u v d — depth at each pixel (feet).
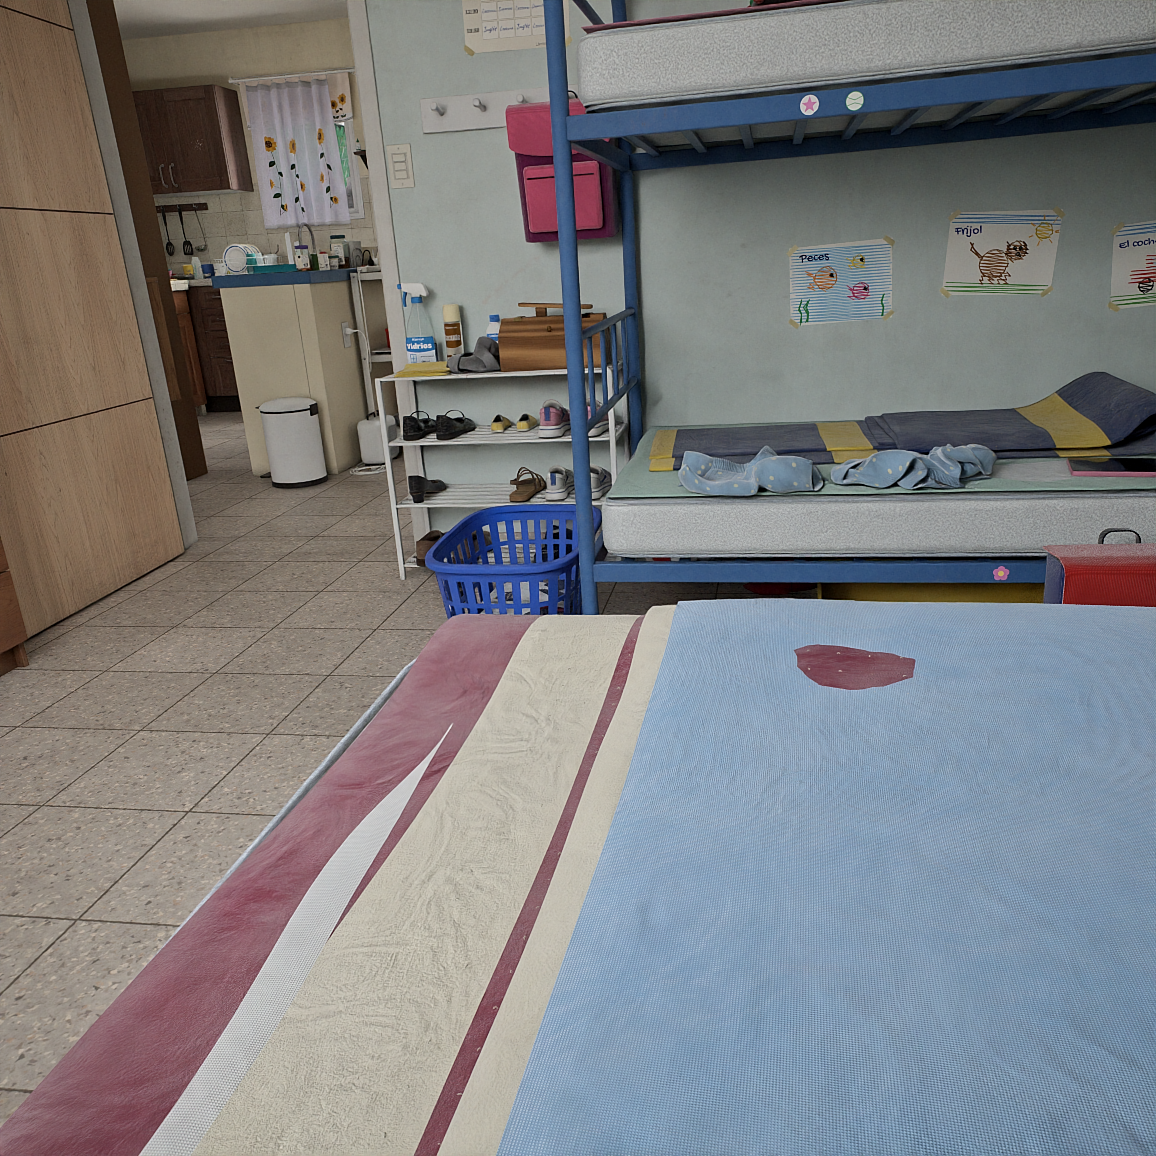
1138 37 5.570
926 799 2.240
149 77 22.339
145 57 22.214
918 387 9.311
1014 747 2.436
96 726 7.102
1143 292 8.717
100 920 4.957
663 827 2.186
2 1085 4.000
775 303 9.300
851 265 9.069
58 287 9.321
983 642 2.910
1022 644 2.876
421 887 2.084
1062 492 6.492
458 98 9.171
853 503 6.703
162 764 6.483
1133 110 8.135
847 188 8.872
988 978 1.704
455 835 2.262
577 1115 1.480
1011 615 3.052
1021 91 5.713
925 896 1.917
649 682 2.891
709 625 3.077
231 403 22.751
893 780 2.324
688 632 3.025
